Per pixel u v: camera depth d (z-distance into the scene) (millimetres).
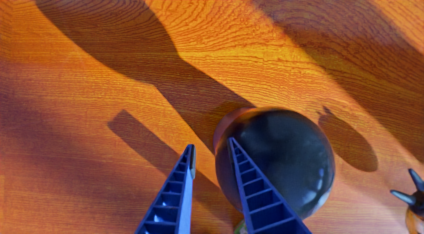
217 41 360
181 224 101
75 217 367
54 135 356
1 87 347
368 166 390
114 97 358
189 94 364
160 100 362
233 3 358
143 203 372
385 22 374
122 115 360
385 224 399
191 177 146
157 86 360
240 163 136
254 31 363
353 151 386
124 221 372
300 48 369
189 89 363
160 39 355
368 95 381
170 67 359
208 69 363
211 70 363
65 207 365
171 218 111
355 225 396
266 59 367
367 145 387
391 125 387
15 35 343
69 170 362
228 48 362
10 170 356
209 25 358
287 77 371
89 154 362
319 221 392
